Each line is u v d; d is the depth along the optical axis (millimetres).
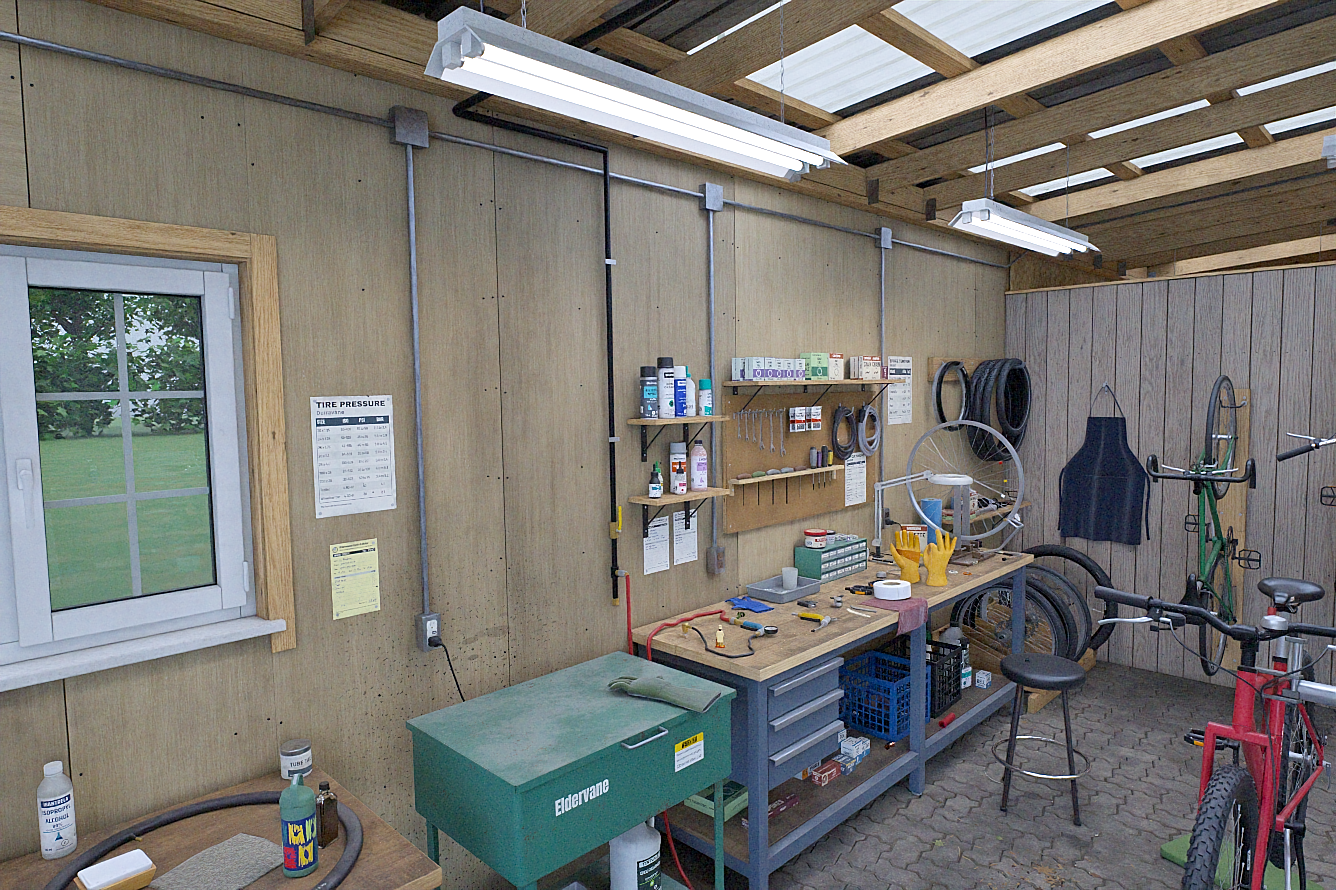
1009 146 3526
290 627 2179
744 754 2801
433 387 2469
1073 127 3336
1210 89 2990
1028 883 2918
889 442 4459
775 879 2963
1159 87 3107
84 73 1816
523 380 2705
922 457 4741
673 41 2663
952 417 5001
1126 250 6350
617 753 2113
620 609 3062
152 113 1914
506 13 2411
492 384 2619
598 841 2077
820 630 3046
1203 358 4706
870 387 4292
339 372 2260
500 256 2622
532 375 2730
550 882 2870
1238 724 1802
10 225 1724
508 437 2671
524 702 2376
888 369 4415
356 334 2290
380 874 1681
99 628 1922
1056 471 5338
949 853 3105
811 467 3827
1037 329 5367
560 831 1986
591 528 2943
